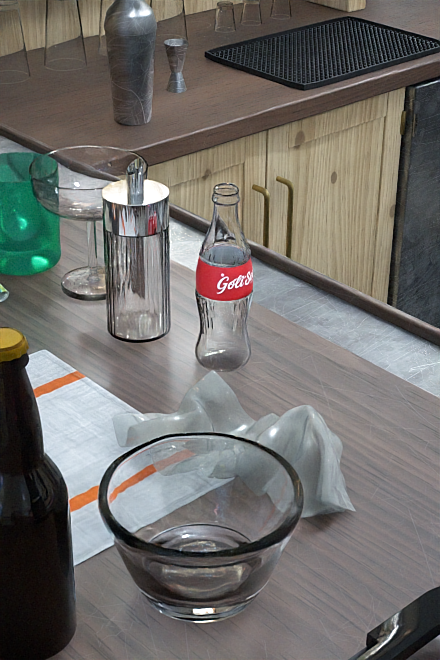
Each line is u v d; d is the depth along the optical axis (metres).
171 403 1.069
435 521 0.928
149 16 2.066
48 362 1.127
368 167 2.535
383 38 2.622
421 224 2.697
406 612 0.786
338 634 0.820
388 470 0.985
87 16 2.615
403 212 2.641
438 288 2.842
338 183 2.487
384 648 0.757
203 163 2.195
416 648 0.768
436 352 1.206
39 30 2.545
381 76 2.417
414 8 2.874
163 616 0.834
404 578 0.870
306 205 2.445
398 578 0.870
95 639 0.814
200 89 2.331
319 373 1.116
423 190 2.654
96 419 1.044
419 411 1.061
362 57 2.501
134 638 0.815
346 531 0.916
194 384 1.097
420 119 2.551
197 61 2.489
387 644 0.760
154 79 2.383
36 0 2.513
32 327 1.186
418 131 2.561
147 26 2.064
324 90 2.333
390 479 0.974
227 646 0.810
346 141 2.454
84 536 0.906
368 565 0.882
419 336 1.236
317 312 1.277
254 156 2.279
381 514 0.935
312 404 1.070
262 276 1.348
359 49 2.564
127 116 2.141
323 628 0.825
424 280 2.789
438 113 2.585
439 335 1.215
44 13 2.538
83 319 1.201
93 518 0.926
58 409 1.057
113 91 2.133
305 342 1.165
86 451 1.003
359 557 0.890
